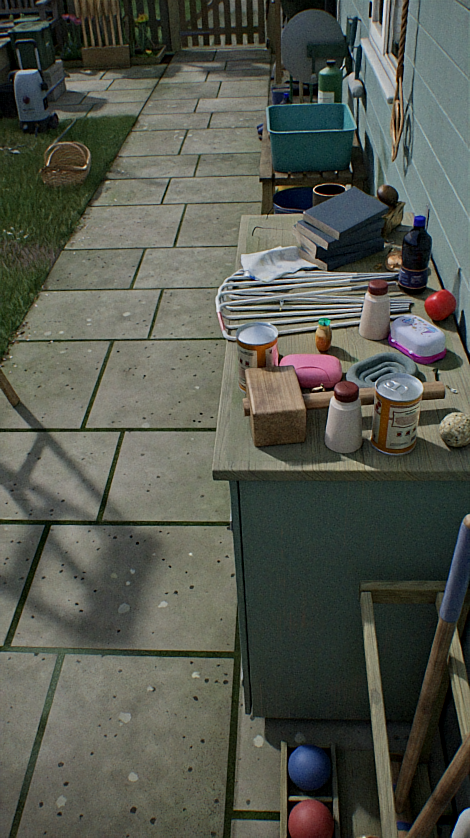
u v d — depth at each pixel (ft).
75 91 21.362
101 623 6.190
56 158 15.212
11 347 9.859
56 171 14.068
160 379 9.081
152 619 6.201
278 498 3.882
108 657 5.917
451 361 4.371
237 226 12.754
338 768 5.037
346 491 3.824
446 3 5.029
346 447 3.721
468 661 4.565
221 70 22.644
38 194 14.208
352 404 3.607
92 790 5.047
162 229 12.802
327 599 4.394
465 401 4.052
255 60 23.596
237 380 4.312
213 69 22.799
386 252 5.602
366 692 5.017
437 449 3.739
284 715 5.262
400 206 5.822
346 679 4.927
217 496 7.369
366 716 5.217
